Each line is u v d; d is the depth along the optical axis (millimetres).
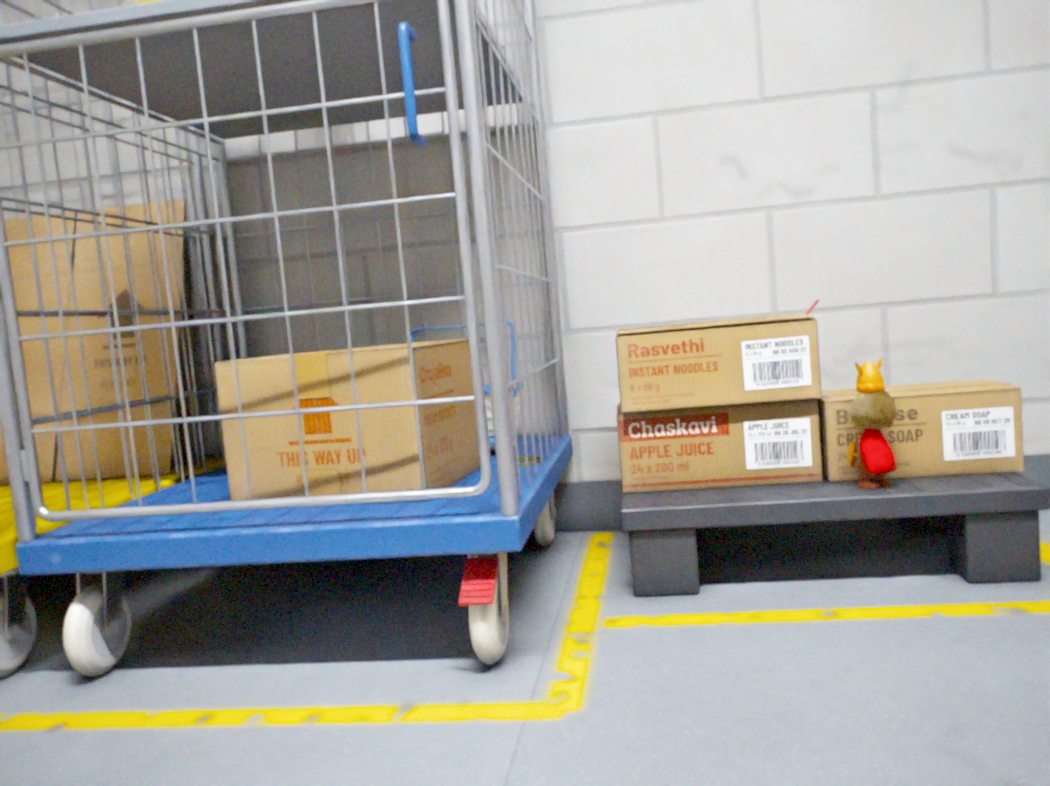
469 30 985
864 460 1271
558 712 957
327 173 1752
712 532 1652
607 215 1684
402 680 1083
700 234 1664
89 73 1252
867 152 1607
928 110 1585
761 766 811
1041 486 1212
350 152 1741
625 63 1650
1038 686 920
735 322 1333
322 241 1768
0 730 1039
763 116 1626
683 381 1349
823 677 987
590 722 928
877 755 812
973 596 1198
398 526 1055
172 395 1503
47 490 1560
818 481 1362
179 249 1723
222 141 1722
